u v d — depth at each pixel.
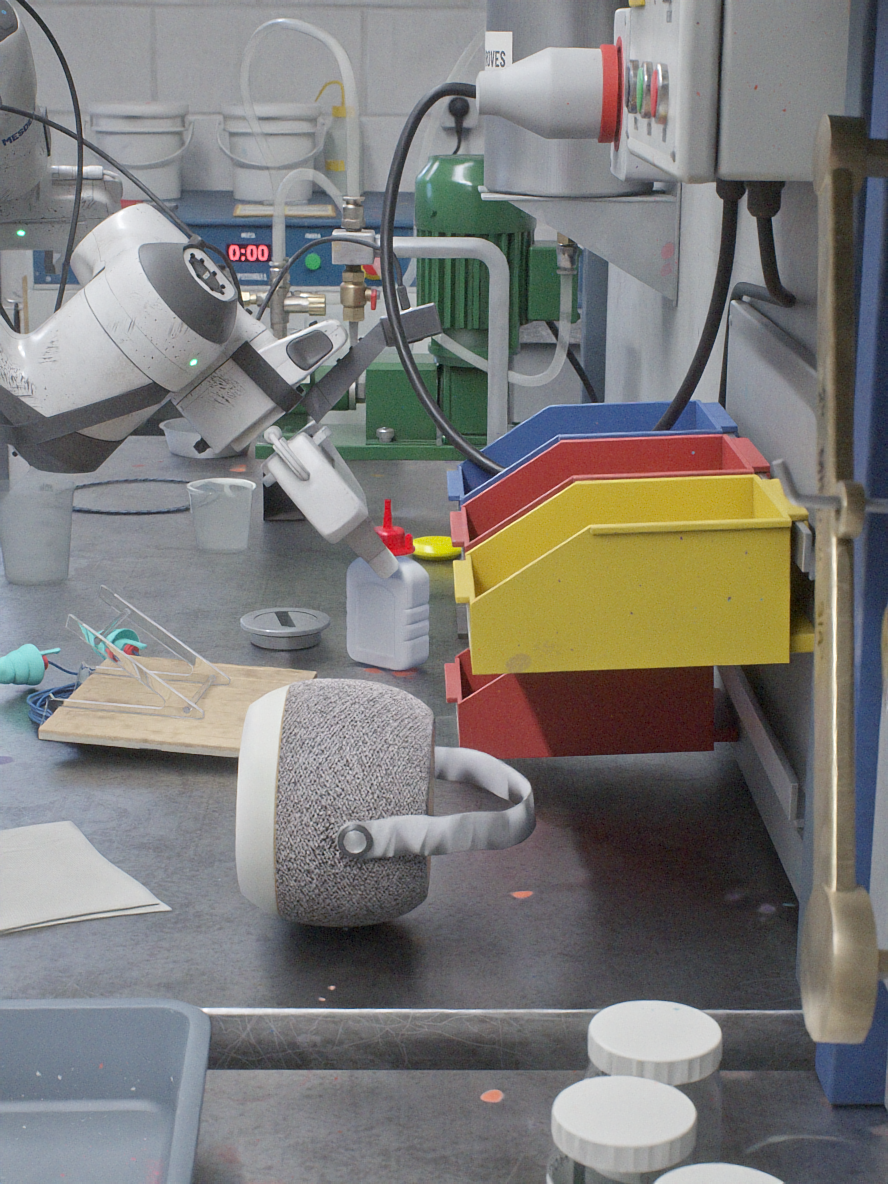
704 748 1.331
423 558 1.906
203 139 4.072
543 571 1.054
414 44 4.032
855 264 0.943
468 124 4.018
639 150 1.224
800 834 1.125
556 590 1.057
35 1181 0.905
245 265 3.500
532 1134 0.955
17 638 1.650
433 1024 1.032
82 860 1.205
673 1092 0.859
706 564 1.054
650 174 1.406
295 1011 1.030
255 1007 1.032
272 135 3.779
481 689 1.320
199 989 1.051
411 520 2.060
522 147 1.732
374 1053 1.035
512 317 2.041
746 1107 0.981
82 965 1.076
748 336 1.309
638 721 1.326
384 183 4.098
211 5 4.012
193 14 4.013
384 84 4.050
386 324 1.538
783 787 1.089
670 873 1.201
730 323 1.376
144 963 1.079
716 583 1.057
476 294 2.022
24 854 1.213
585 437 1.279
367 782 1.060
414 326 1.539
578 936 1.116
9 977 1.062
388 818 1.054
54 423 1.433
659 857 1.224
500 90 1.421
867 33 0.917
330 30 4.023
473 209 2.000
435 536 1.938
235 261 3.497
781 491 1.109
